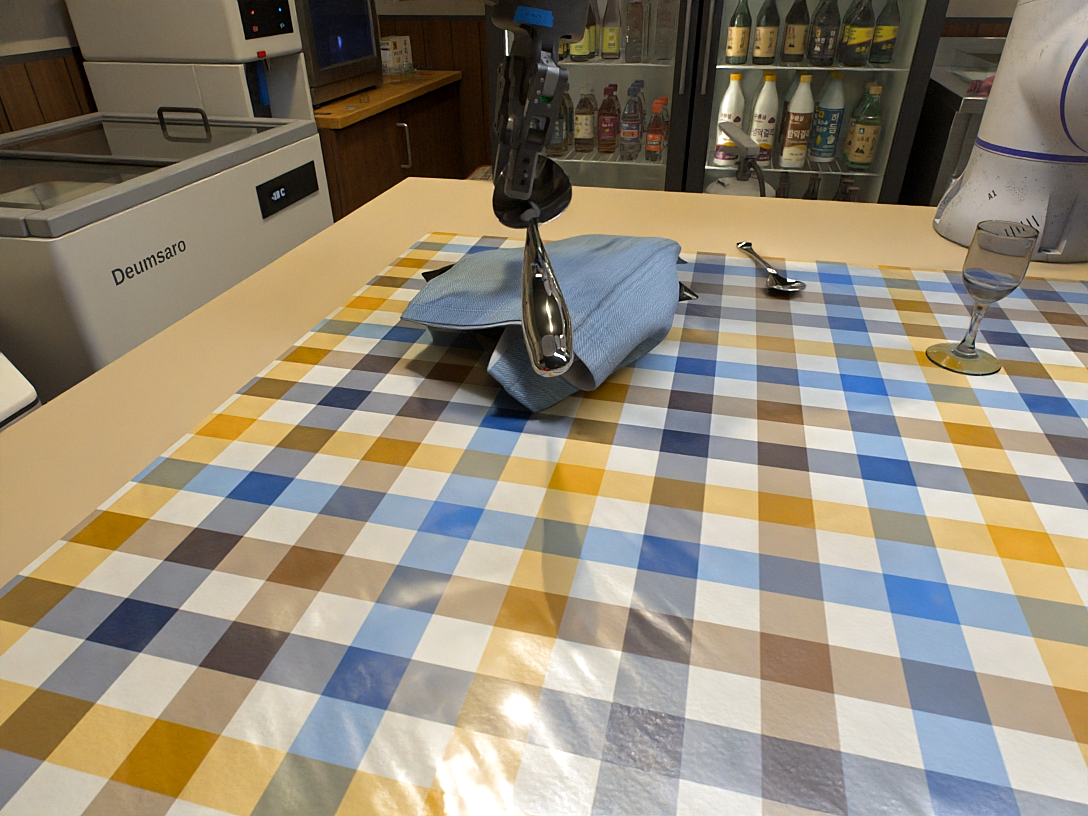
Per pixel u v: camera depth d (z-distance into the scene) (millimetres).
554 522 440
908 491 462
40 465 497
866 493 461
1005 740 314
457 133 2979
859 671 345
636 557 413
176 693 338
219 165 1356
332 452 505
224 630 370
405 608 382
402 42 2778
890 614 375
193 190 1291
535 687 339
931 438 513
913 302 718
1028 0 757
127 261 1163
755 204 1018
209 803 294
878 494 460
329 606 384
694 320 687
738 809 290
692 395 568
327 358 627
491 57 2232
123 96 1785
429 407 556
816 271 793
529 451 504
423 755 311
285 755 311
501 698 335
